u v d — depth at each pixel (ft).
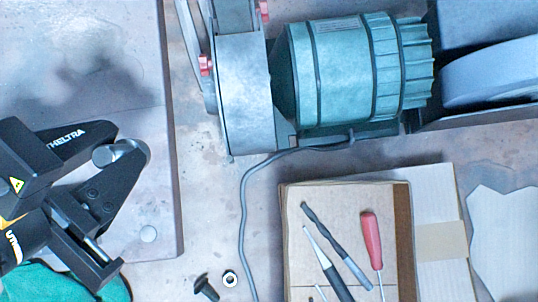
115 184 1.311
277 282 2.408
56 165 0.992
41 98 2.271
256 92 1.809
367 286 2.210
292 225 2.263
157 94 2.275
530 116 2.175
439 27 1.844
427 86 1.983
